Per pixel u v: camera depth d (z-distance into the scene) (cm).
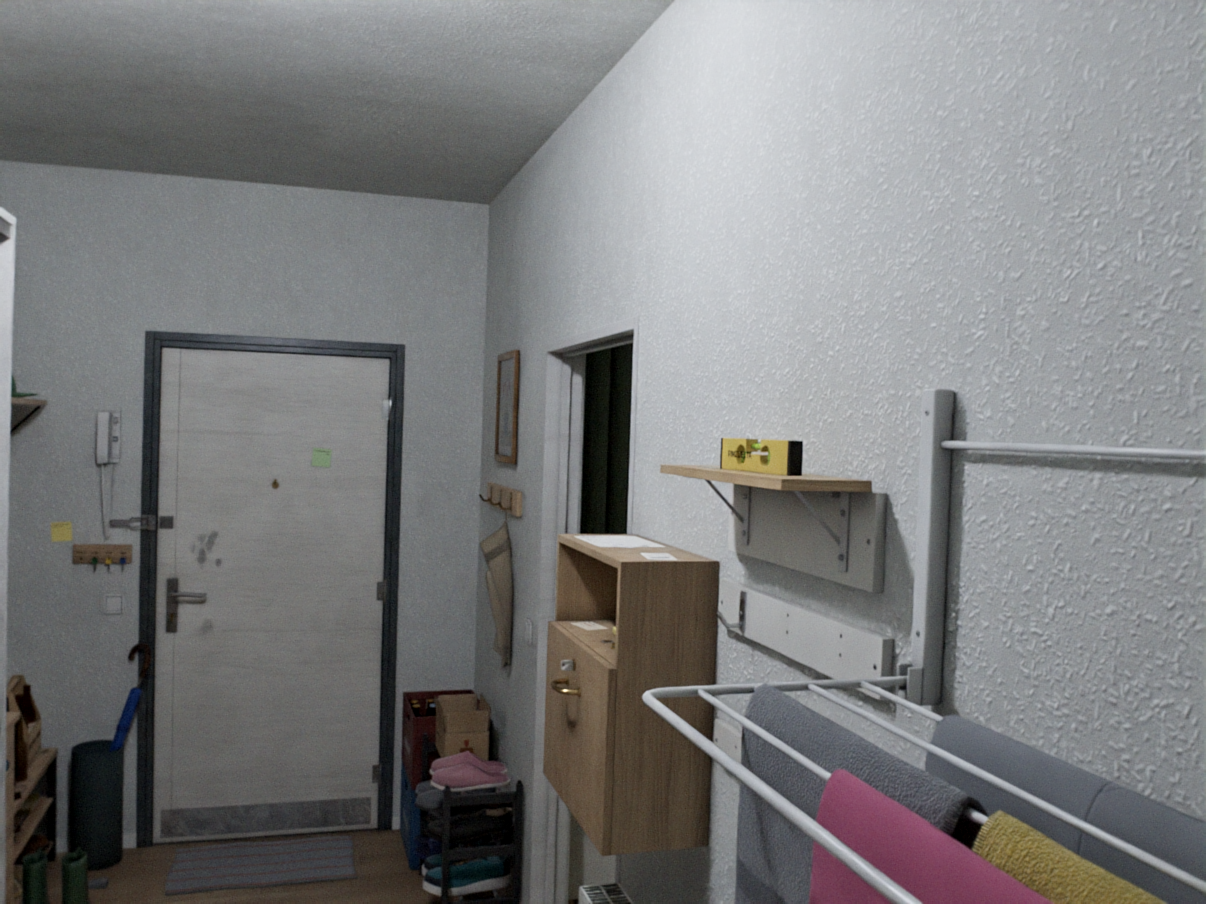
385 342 438.2
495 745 404.5
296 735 432.3
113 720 410.9
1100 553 104.1
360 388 435.8
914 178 137.8
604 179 279.3
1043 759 94.5
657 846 195.5
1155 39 98.5
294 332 427.1
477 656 447.8
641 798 194.3
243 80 292.9
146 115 329.4
